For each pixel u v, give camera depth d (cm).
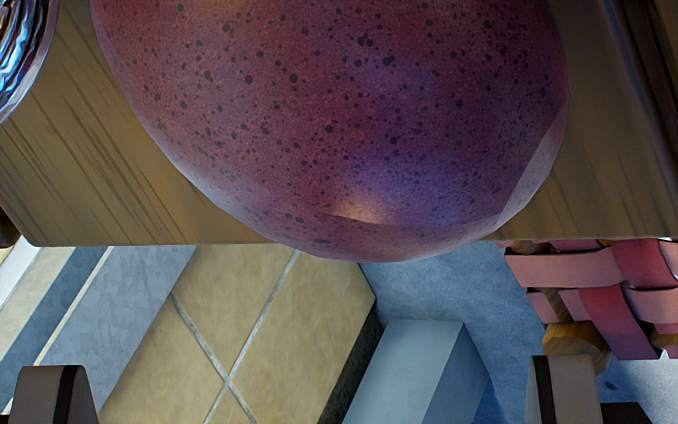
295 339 139.8
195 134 20.4
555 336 76.4
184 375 124.8
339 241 20.7
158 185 31.6
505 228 28.1
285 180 19.9
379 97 19.2
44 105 31.0
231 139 20.0
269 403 136.0
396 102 19.2
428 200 20.0
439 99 19.3
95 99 30.2
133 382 118.9
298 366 140.3
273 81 19.4
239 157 20.1
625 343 75.8
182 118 20.4
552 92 20.5
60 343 103.0
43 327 106.9
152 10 20.3
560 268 73.2
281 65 19.3
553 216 27.4
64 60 29.6
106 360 107.2
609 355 76.8
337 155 19.5
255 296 134.0
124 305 109.0
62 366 16.4
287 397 138.6
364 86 19.1
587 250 72.0
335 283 146.2
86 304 105.3
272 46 19.3
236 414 131.4
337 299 146.5
